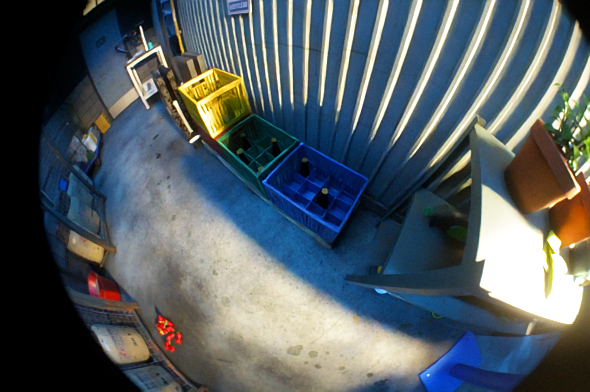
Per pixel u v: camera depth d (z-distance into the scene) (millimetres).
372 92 555
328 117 766
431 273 213
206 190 1016
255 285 730
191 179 1046
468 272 138
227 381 300
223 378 307
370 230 986
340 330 627
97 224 502
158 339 303
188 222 861
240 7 514
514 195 194
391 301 629
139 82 1514
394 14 327
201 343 428
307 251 882
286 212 867
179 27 886
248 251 836
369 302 729
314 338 590
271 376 400
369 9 351
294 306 691
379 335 606
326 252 889
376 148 725
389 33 378
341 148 863
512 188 199
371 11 353
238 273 751
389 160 725
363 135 719
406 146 622
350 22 402
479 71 292
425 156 595
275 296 711
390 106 551
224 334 514
